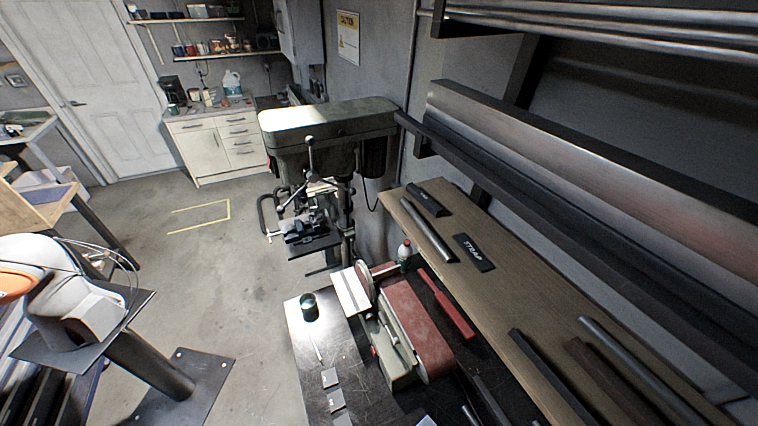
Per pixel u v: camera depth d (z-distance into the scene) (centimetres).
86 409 143.4
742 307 26.4
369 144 120.3
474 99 49.8
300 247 135.8
